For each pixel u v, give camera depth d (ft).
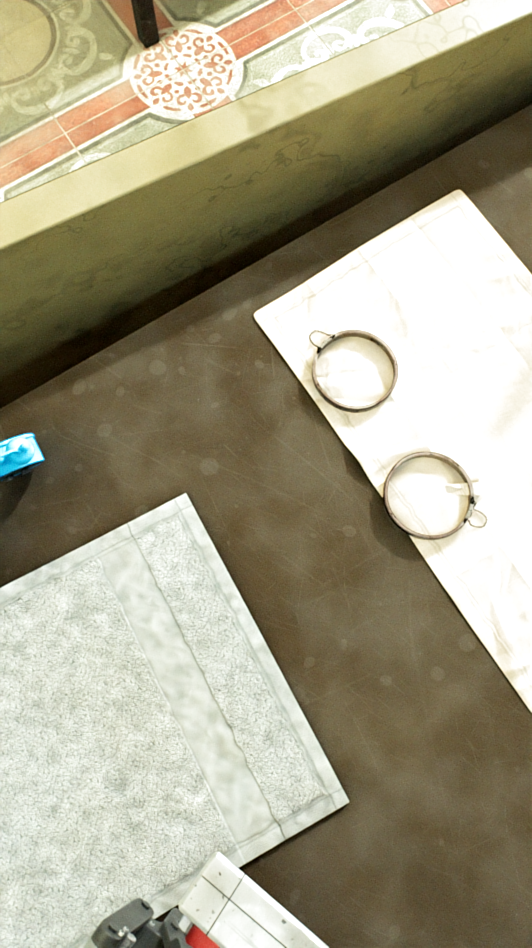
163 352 1.760
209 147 1.576
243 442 1.701
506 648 1.576
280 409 1.722
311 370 1.742
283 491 1.671
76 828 1.476
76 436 1.706
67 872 1.454
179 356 1.758
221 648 1.566
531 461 1.683
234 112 1.591
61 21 5.881
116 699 1.539
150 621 1.581
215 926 0.912
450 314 1.781
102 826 1.476
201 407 1.724
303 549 1.636
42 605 1.590
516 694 1.554
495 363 1.746
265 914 0.922
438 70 1.708
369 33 5.842
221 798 1.490
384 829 1.487
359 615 1.598
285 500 1.665
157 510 1.644
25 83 5.725
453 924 1.442
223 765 1.507
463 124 2.062
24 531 1.648
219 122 1.586
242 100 1.596
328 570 1.624
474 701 1.551
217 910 0.920
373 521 1.652
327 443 1.700
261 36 5.837
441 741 1.530
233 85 5.716
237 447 1.698
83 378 1.743
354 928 1.441
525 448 1.691
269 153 1.686
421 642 1.583
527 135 1.917
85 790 1.495
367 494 1.668
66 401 1.728
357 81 1.619
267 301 1.795
